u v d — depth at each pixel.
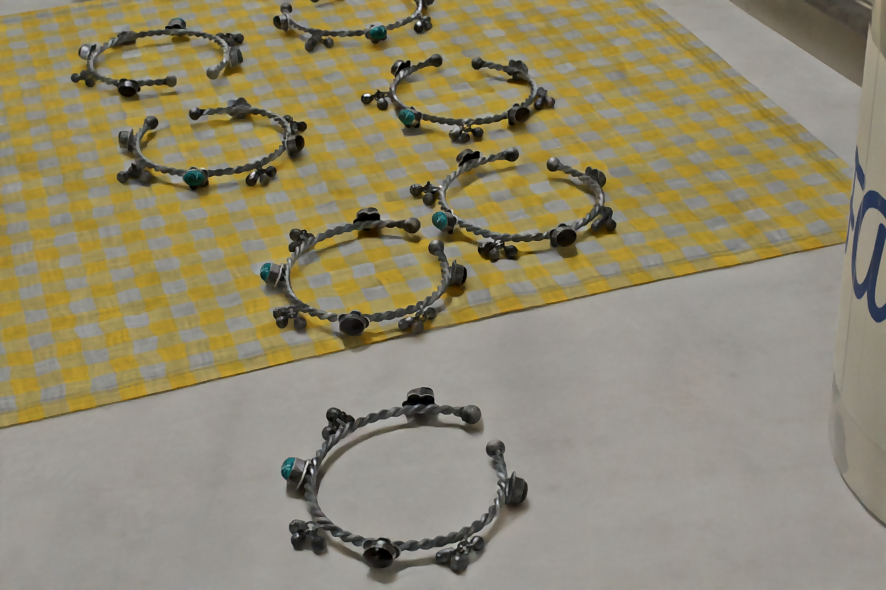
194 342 0.551
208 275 0.588
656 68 0.720
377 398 0.520
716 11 0.775
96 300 0.578
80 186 0.652
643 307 0.557
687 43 0.742
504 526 0.463
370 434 0.504
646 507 0.467
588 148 0.658
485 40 0.756
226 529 0.468
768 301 0.556
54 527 0.473
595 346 0.538
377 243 0.600
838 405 0.470
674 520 0.462
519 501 0.467
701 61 0.723
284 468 0.478
